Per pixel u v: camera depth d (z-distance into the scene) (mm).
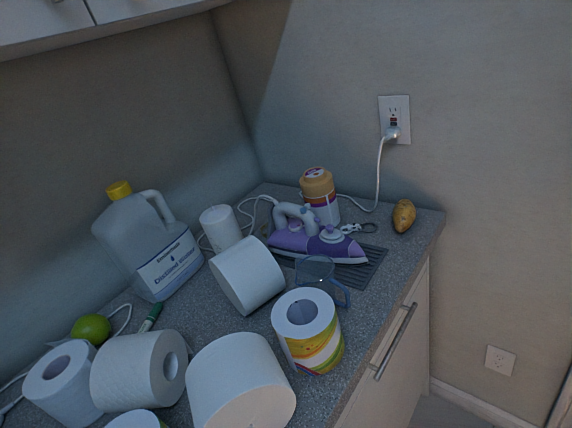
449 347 1077
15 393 632
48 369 530
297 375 524
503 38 538
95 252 762
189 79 865
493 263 793
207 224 690
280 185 1085
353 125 808
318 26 715
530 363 907
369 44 672
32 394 489
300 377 520
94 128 712
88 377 520
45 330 712
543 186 629
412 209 741
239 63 915
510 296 819
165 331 531
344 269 686
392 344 645
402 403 966
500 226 728
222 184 1021
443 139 693
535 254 717
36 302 689
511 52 542
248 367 416
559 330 791
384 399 808
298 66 805
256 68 888
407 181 807
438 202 788
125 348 503
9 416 592
